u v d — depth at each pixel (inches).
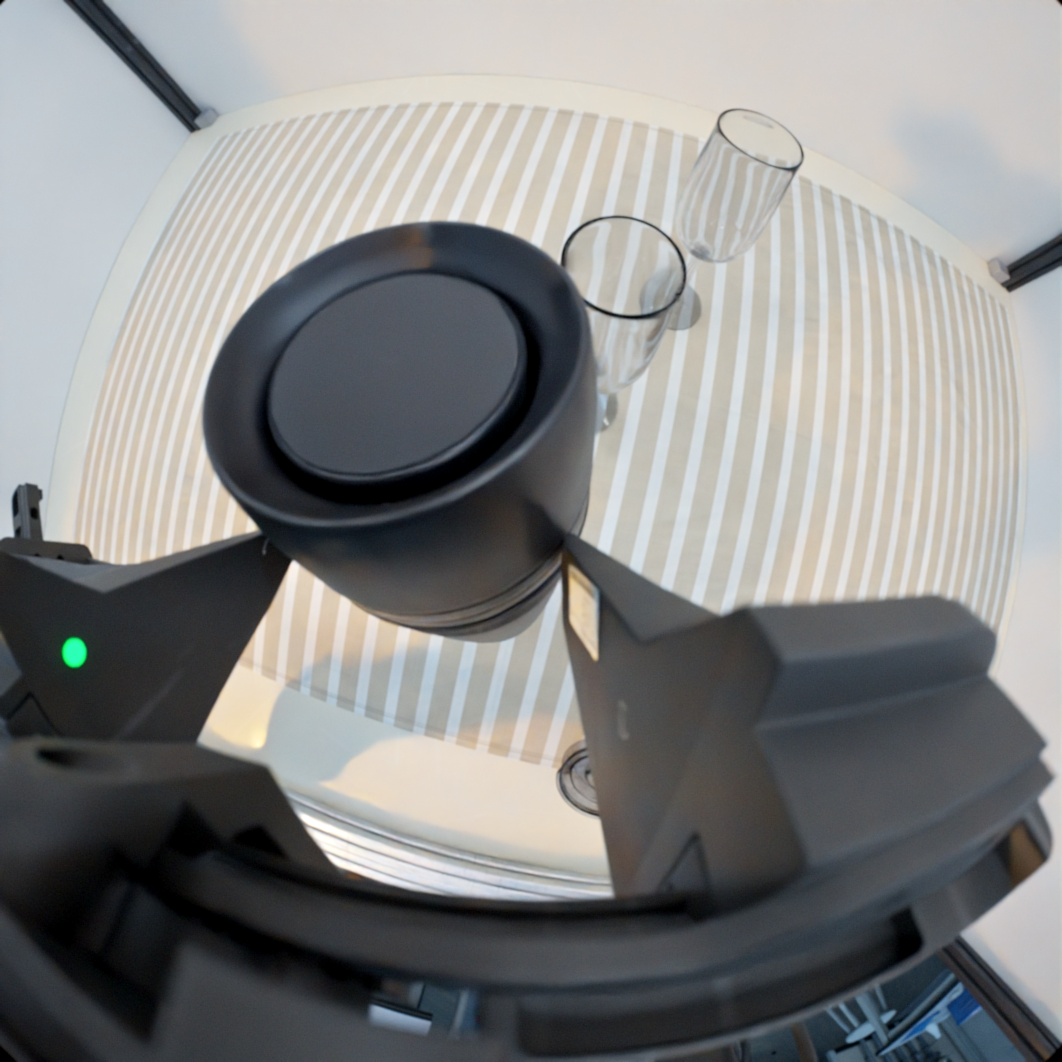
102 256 14.58
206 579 2.90
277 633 15.01
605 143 14.49
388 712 14.81
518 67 14.06
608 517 14.49
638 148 14.42
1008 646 13.18
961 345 13.69
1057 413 10.90
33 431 13.80
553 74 14.29
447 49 12.95
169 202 15.60
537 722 14.58
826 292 14.09
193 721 2.65
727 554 14.31
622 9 9.34
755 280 14.24
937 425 13.83
